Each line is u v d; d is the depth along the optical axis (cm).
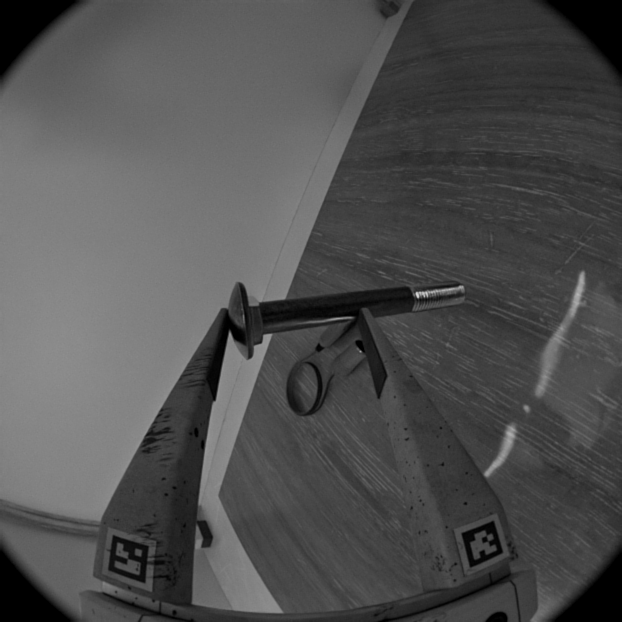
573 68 12.9
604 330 13.9
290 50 40.5
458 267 26.8
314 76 45.5
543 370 18.1
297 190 54.0
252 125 44.3
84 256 36.9
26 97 17.9
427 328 28.5
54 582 21.8
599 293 14.6
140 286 44.4
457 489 7.0
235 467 54.8
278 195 52.3
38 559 24.5
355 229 40.5
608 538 6.9
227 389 61.1
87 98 26.2
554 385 16.9
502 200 23.3
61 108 24.0
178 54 31.1
